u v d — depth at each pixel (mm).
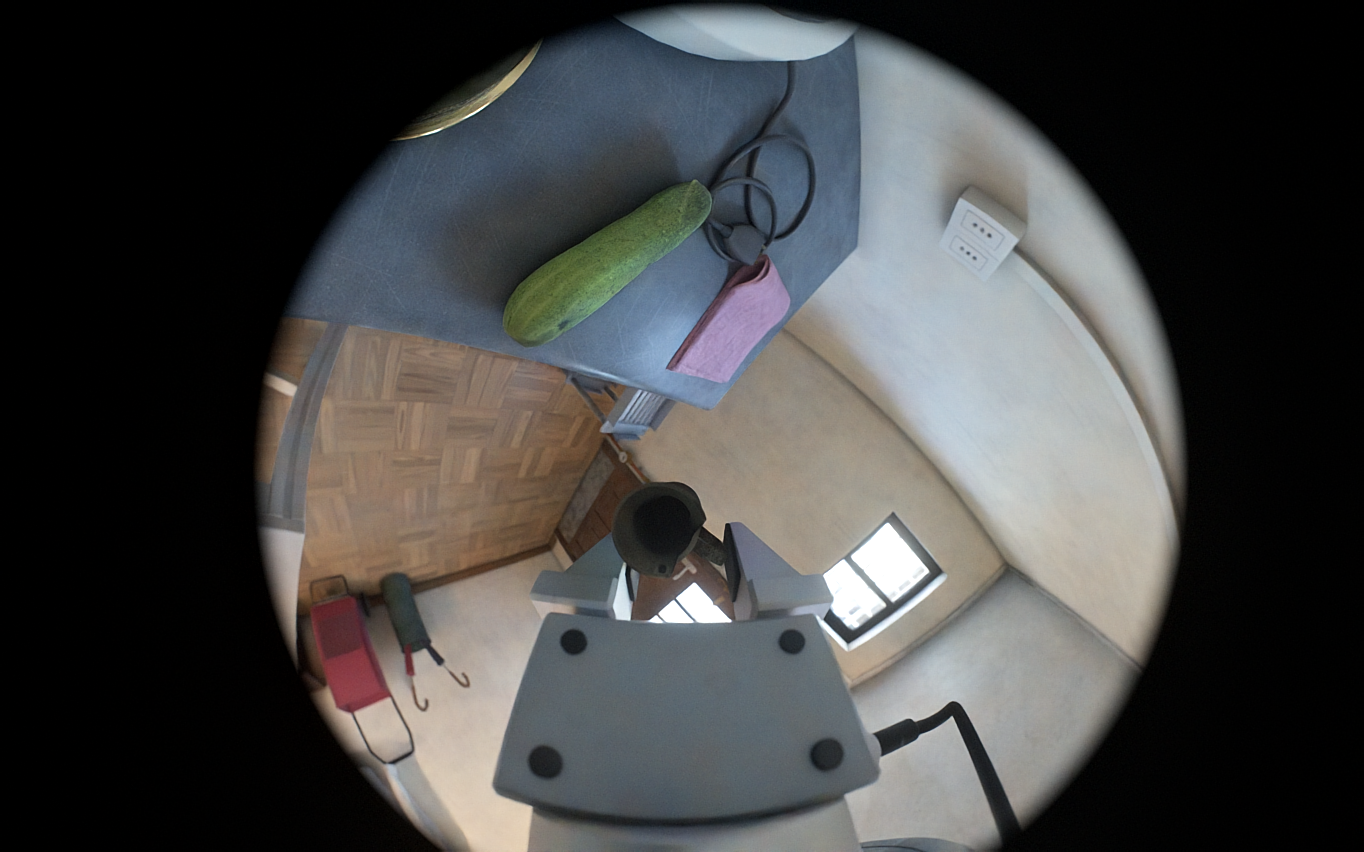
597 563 80
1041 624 517
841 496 1247
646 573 83
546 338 131
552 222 104
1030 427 312
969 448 621
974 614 908
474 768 557
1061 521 339
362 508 550
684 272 212
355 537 547
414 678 667
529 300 110
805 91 85
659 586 1699
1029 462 372
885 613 1268
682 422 1544
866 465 1192
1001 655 602
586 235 127
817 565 1310
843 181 207
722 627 57
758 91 80
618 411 727
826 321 801
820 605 70
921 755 533
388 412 521
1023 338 212
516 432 1137
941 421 676
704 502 1526
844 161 176
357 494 510
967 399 466
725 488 1472
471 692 885
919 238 240
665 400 897
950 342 379
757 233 200
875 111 103
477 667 1026
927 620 1084
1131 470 110
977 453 592
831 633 1313
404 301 69
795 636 53
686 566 1599
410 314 76
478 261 90
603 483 1814
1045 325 163
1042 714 275
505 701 999
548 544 2153
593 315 185
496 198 70
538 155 64
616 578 72
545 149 64
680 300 238
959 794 284
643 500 93
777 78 71
